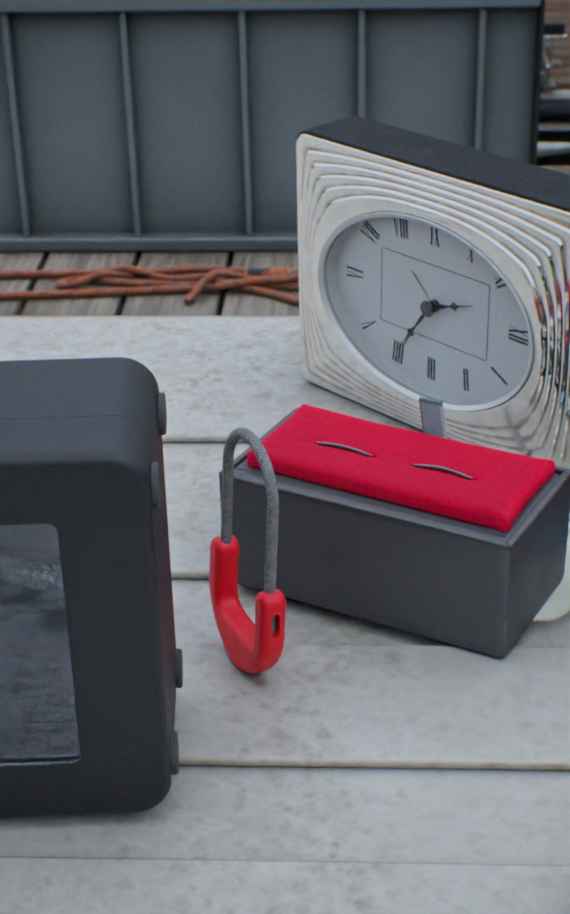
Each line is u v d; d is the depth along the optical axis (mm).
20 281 2168
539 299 493
